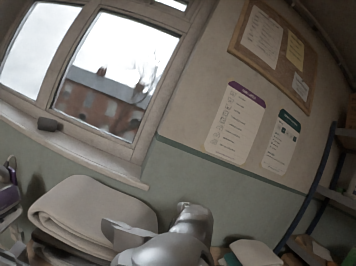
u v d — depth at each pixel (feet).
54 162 1.557
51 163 1.551
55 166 1.564
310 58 1.966
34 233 0.695
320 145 2.282
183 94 1.716
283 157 2.081
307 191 2.374
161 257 0.195
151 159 1.749
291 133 2.058
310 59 1.967
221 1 1.625
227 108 1.815
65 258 0.721
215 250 1.923
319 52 2.047
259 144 1.968
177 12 2.095
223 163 1.905
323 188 2.029
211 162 1.874
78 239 0.771
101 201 1.191
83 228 0.785
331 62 2.157
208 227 0.398
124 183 1.663
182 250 0.229
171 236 0.297
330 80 2.184
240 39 1.707
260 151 1.986
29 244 0.773
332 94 2.234
